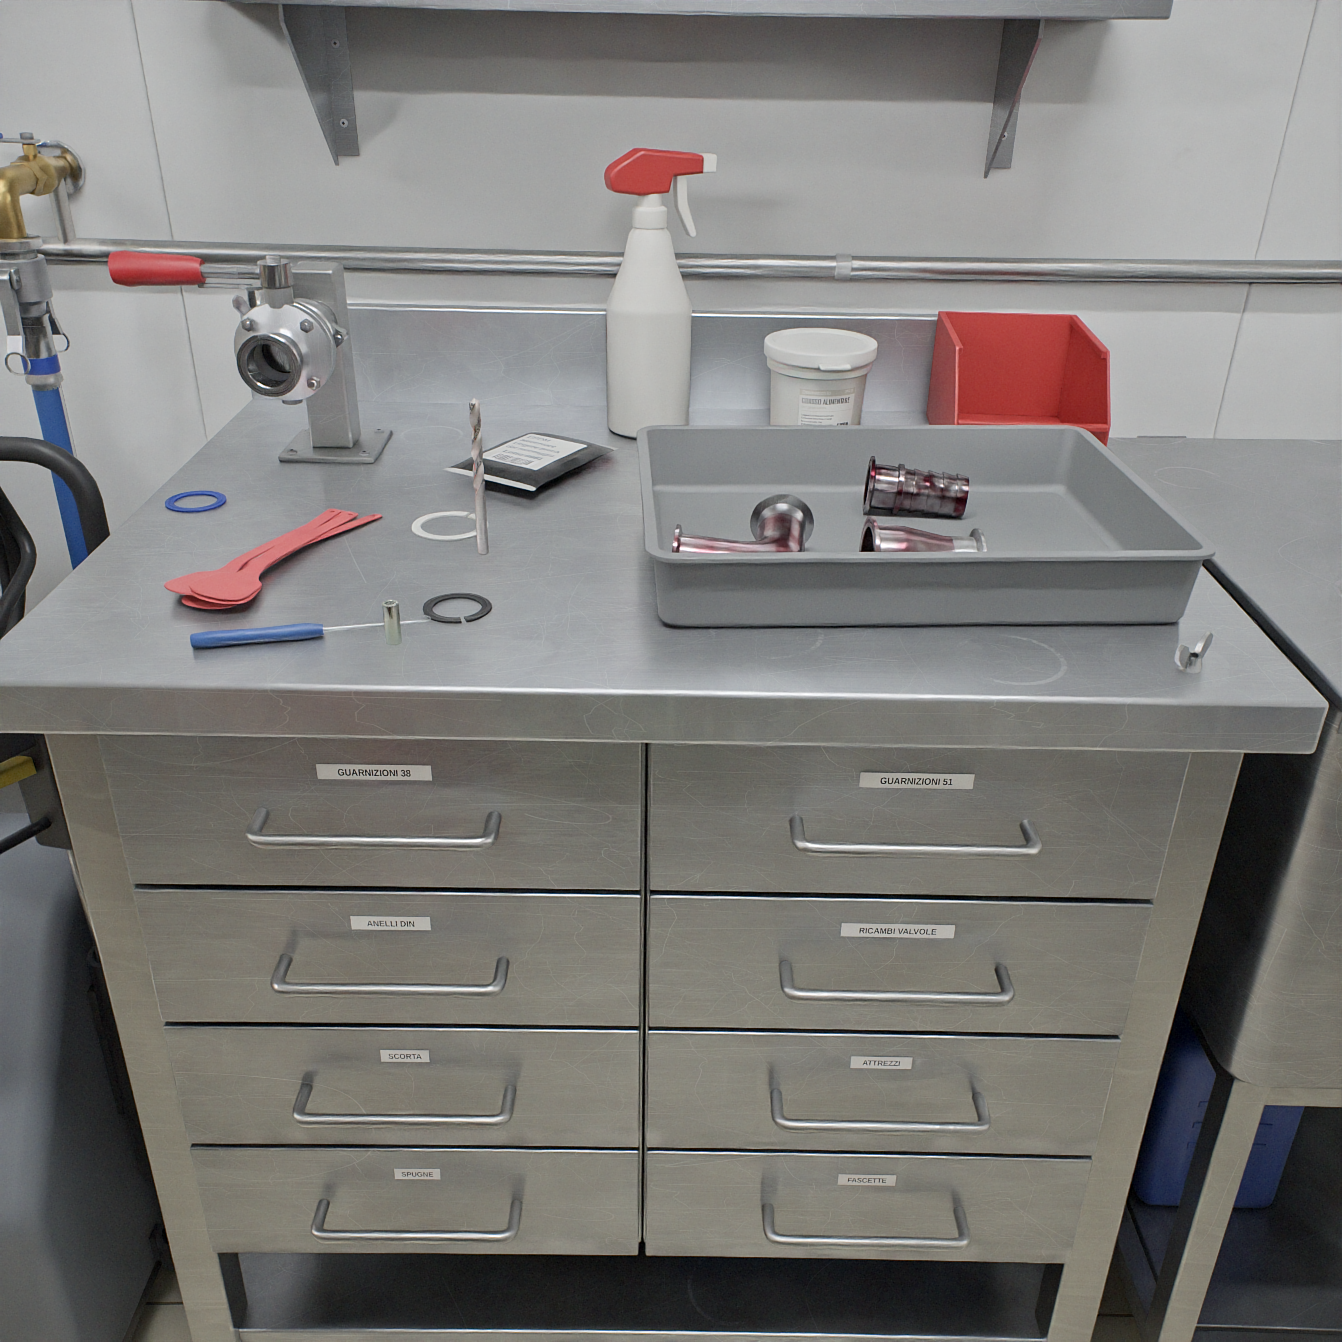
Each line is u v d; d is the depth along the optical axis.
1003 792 0.878
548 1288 1.231
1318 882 0.921
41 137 1.299
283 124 1.292
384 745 0.861
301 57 1.175
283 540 1.010
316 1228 1.046
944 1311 1.218
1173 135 1.295
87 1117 1.217
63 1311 1.190
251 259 1.329
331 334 1.074
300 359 1.051
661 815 0.887
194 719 0.834
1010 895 0.920
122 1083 1.246
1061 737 0.839
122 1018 0.996
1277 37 1.255
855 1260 1.264
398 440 1.268
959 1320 1.211
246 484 1.149
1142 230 1.338
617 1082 1.008
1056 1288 1.153
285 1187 1.064
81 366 1.408
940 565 0.886
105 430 1.442
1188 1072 1.232
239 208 1.330
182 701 0.828
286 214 1.332
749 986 0.961
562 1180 1.061
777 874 0.911
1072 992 0.962
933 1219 1.081
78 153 1.306
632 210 1.215
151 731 0.838
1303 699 0.830
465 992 0.917
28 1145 1.134
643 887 0.942
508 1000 0.968
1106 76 1.270
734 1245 1.098
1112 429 1.439
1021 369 1.341
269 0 1.090
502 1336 1.194
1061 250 1.347
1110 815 0.886
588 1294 1.226
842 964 0.951
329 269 1.149
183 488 1.136
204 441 1.448
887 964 0.950
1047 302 1.372
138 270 1.032
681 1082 1.008
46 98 1.283
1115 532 1.046
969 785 0.874
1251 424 1.436
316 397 1.200
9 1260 1.142
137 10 1.246
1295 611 0.964
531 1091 1.013
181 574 0.973
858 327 1.345
